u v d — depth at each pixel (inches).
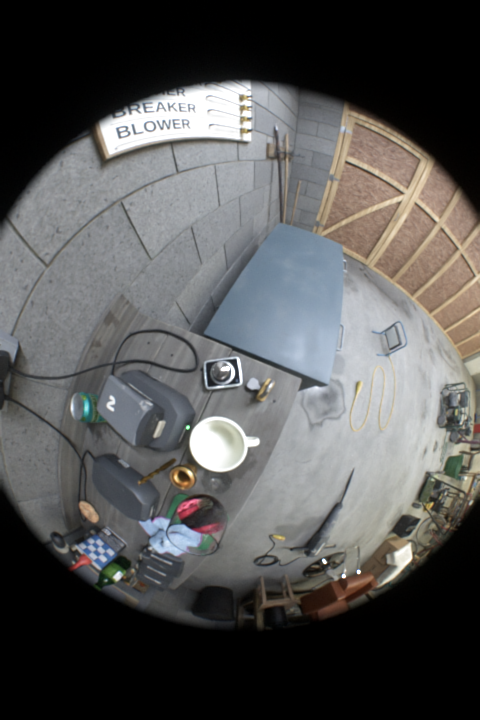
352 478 33.59
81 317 9.08
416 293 52.38
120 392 7.47
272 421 11.42
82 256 6.49
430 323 53.33
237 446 10.14
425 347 47.85
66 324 7.61
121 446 10.44
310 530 27.51
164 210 11.48
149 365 13.00
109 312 11.14
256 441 8.96
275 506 32.58
